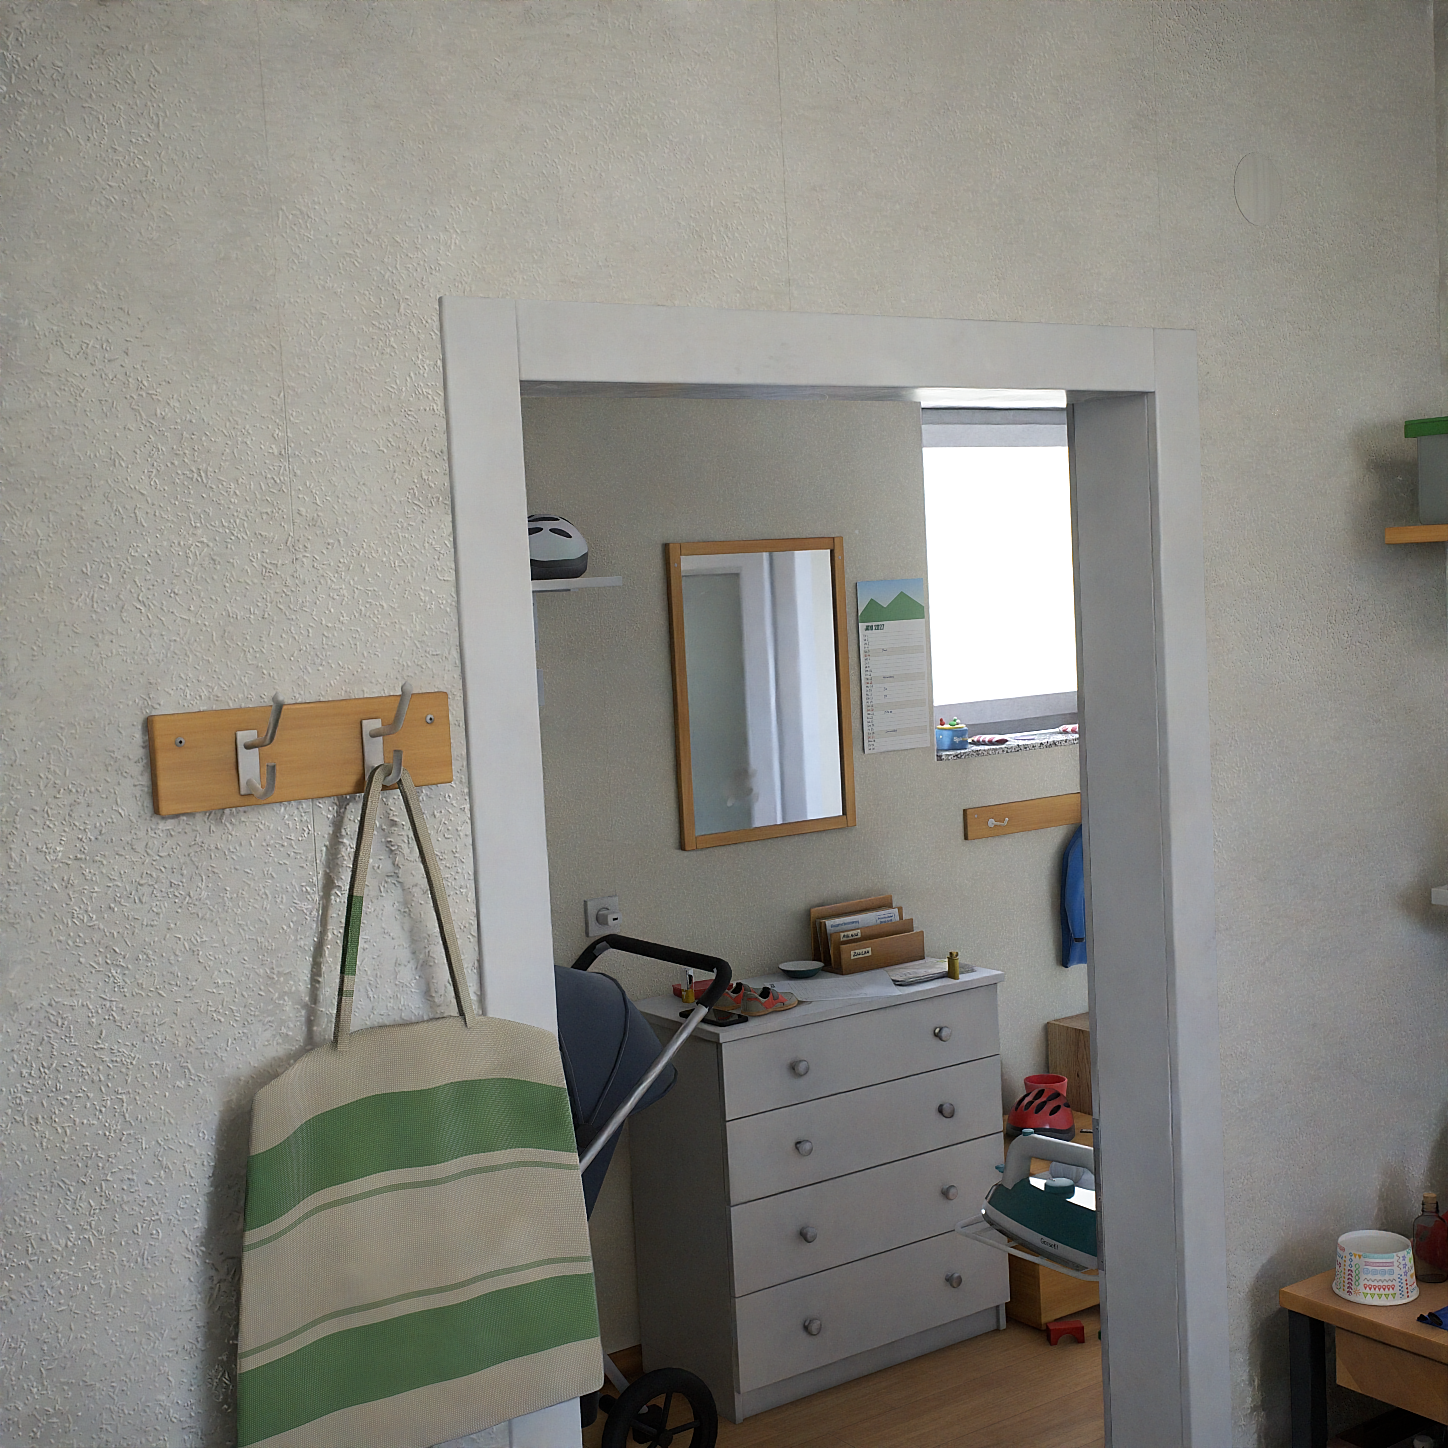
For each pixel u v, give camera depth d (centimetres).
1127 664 226.2
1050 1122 467.9
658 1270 431.1
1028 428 522.2
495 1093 169.1
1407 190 245.1
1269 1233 236.6
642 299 180.4
